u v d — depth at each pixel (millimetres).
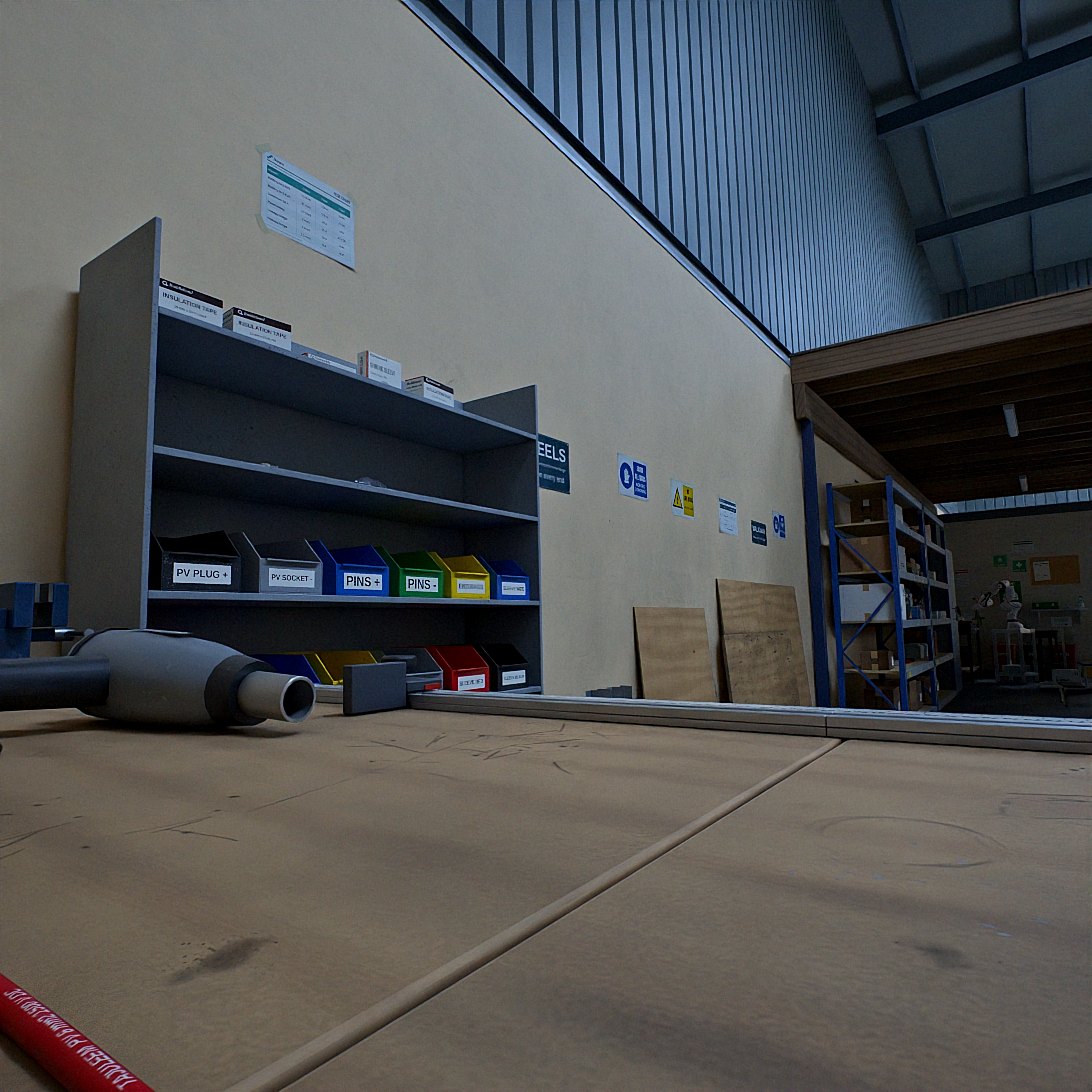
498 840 240
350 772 360
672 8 4250
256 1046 123
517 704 571
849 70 9174
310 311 1908
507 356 2616
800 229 6373
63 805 302
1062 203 12500
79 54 1473
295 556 1548
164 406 1527
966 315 5015
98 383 1328
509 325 2641
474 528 2238
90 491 1314
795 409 5673
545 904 184
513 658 2090
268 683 489
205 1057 120
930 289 15352
